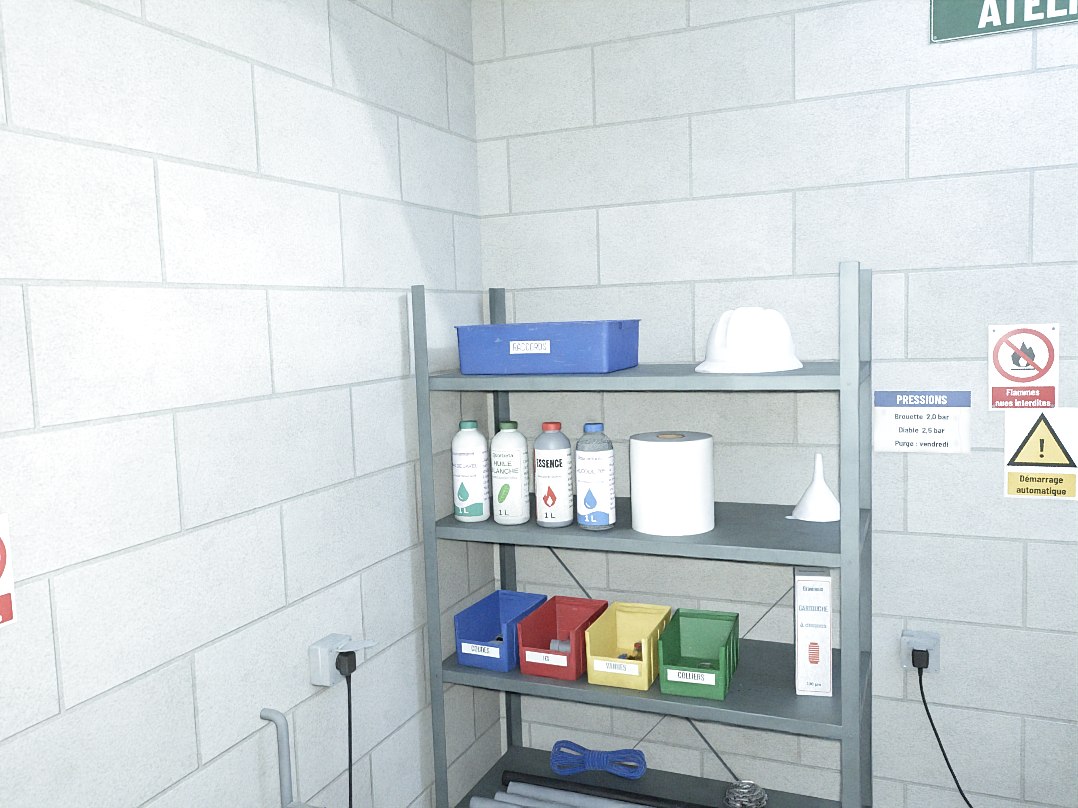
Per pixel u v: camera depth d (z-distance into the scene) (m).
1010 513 2.108
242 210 1.679
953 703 2.201
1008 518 2.111
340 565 1.965
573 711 2.609
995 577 2.135
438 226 2.350
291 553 1.813
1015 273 2.054
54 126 1.319
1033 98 2.006
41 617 1.304
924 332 2.141
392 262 2.149
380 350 2.103
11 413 1.259
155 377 1.492
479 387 2.110
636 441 2.050
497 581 2.664
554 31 2.423
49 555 1.315
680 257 2.351
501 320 2.558
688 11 2.280
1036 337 2.047
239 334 1.673
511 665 2.213
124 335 1.434
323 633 1.911
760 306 2.284
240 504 1.678
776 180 2.238
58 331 1.326
